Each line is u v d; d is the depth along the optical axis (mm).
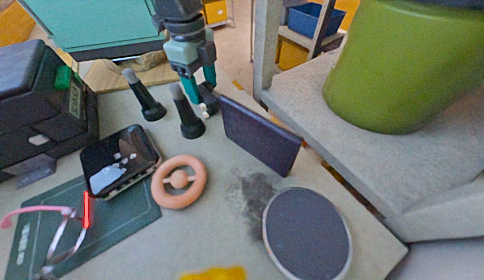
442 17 172
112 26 372
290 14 1393
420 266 196
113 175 258
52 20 344
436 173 254
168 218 243
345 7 2157
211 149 314
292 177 272
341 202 245
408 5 189
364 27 237
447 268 169
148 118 359
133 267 210
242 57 2190
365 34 237
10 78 231
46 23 346
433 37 184
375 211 514
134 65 454
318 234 201
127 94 432
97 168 266
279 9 277
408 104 245
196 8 258
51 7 329
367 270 197
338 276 176
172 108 390
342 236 198
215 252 215
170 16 247
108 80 455
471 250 168
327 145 294
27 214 254
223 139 327
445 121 314
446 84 212
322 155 308
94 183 250
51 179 292
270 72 370
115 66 448
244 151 307
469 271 151
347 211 237
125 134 309
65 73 307
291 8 1383
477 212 152
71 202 262
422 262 200
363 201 567
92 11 346
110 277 205
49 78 282
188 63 285
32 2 318
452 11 169
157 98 416
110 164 269
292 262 186
